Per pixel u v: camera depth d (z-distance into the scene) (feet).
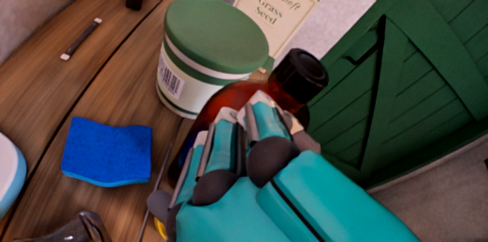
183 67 0.799
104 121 0.885
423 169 3.101
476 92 1.907
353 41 1.770
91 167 0.692
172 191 0.866
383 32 1.810
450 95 2.151
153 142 0.939
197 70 0.786
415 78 2.131
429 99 2.297
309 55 0.443
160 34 1.293
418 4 1.465
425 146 3.013
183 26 0.765
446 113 2.384
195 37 0.760
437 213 2.640
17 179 0.555
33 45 0.881
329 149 3.546
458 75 1.838
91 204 0.705
